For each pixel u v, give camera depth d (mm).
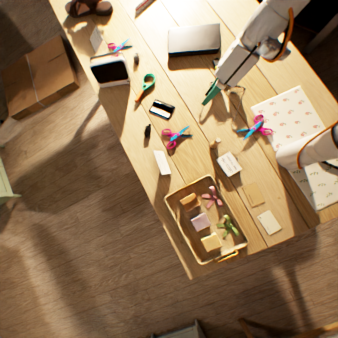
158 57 711
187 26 664
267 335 1181
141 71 726
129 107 728
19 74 1699
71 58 1685
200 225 609
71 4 766
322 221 551
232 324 1238
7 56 1894
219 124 644
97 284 1495
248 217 605
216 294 1277
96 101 1591
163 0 721
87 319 1500
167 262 1372
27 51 1827
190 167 660
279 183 587
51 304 1590
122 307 1434
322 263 1131
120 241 1469
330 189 550
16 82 1702
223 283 1270
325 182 554
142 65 726
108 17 778
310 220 560
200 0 684
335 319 1092
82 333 1504
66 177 1619
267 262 1211
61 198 1619
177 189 667
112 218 1495
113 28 769
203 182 641
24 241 1694
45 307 1604
